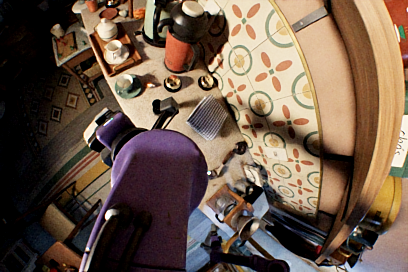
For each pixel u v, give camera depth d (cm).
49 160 56.0
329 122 22.9
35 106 40.5
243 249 168.2
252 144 60.1
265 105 38.6
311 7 9.9
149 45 36.2
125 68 32.3
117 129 10.9
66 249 22.7
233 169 61.2
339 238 12.0
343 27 6.1
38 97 41.5
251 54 29.6
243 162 64.6
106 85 86.4
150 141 7.9
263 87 34.5
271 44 22.9
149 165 6.6
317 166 32.3
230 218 40.0
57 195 44.4
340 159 23.5
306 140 31.9
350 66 11.7
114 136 10.8
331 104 20.2
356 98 13.3
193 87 47.6
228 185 60.3
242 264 33.0
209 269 165.4
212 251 44.7
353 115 16.2
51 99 53.0
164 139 8.3
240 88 43.1
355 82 11.3
